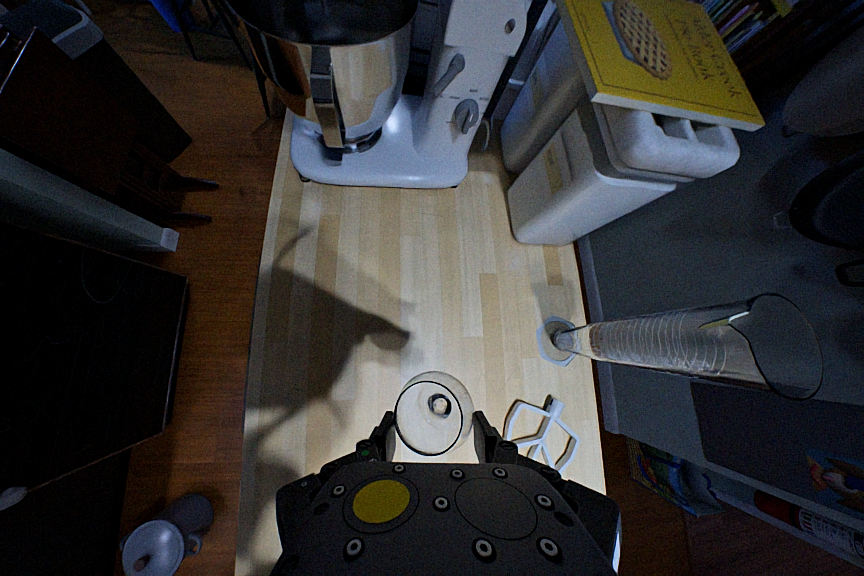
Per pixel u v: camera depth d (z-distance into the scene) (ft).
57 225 2.880
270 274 1.161
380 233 1.285
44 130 2.114
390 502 0.226
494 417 1.167
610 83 0.588
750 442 2.436
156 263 3.826
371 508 0.219
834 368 1.948
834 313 1.955
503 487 0.246
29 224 2.818
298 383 1.077
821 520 2.517
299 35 0.979
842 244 1.581
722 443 2.669
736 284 2.618
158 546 2.535
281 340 1.106
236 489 3.331
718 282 2.784
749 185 2.496
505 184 1.472
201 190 4.199
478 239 1.359
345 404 1.087
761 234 2.413
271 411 1.036
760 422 2.371
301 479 0.335
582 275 4.954
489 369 1.214
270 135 4.630
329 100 0.708
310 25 0.975
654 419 3.490
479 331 1.248
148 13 4.882
